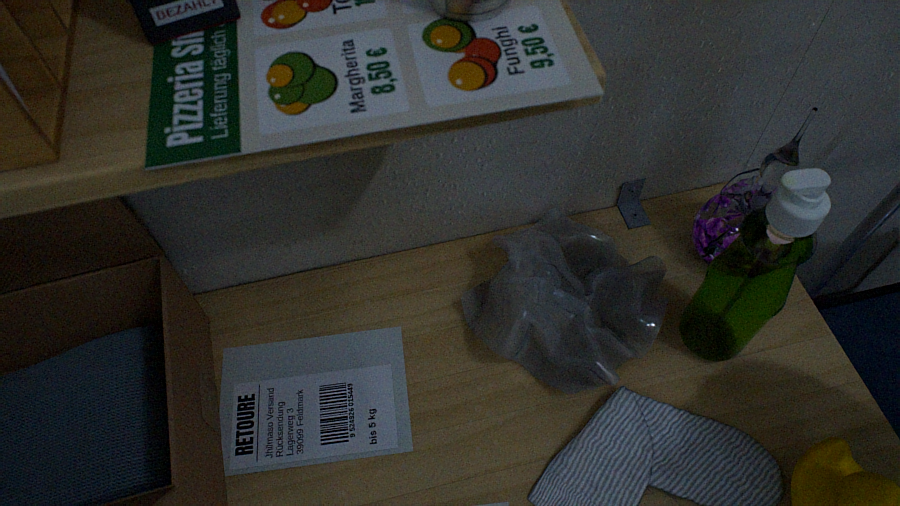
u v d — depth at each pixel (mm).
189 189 534
